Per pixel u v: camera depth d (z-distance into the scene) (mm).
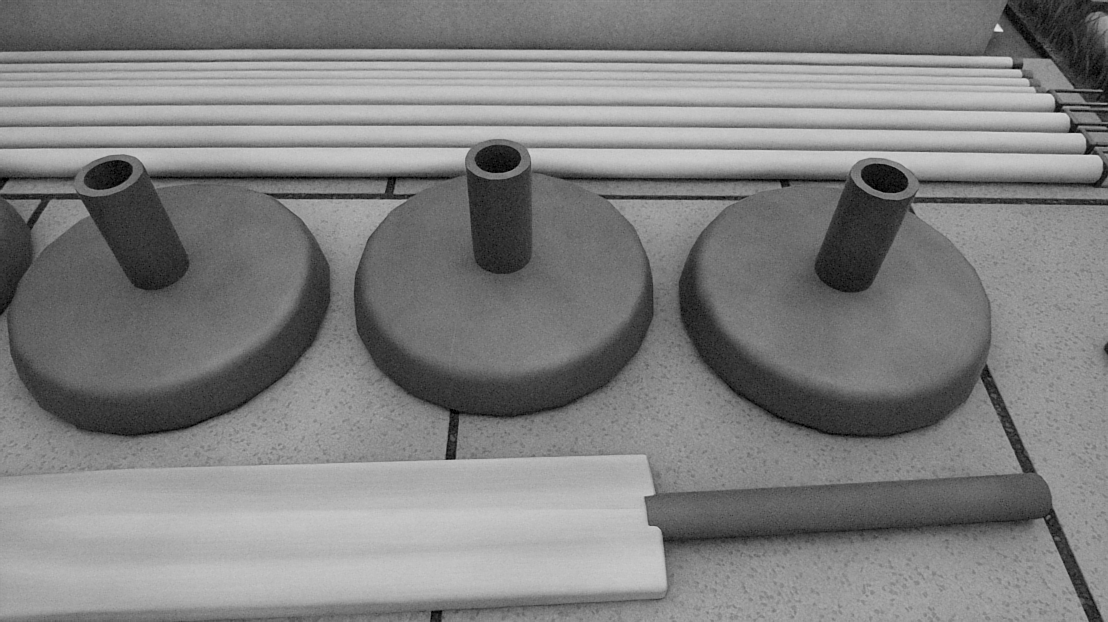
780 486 579
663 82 916
